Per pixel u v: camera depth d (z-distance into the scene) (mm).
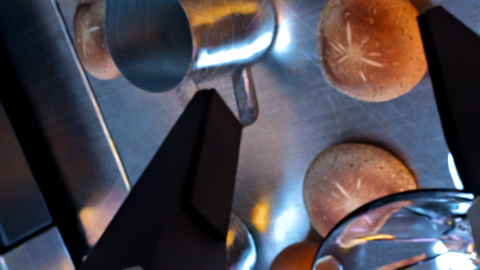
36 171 588
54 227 571
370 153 349
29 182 558
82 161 539
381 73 314
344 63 327
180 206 93
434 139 339
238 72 371
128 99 475
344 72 331
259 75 394
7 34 538
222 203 103
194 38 298
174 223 90
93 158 528
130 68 345
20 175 551
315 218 370
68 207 577
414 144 348
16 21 524
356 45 315
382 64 311
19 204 544
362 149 352
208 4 312
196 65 310
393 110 348
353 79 329
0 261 519
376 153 349
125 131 491
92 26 428
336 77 339
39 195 564
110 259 87
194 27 298
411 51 302
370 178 346
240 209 446
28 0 505
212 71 333
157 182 97
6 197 534
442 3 312
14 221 536
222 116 114
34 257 545
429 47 89
